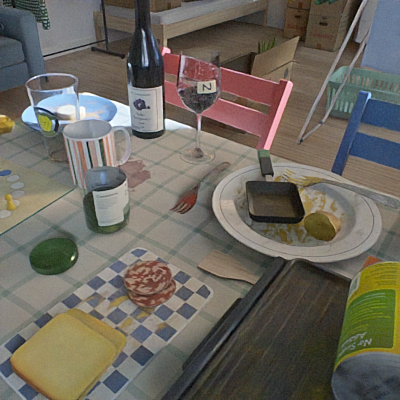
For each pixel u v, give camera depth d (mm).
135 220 631
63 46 3857
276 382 318
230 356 336
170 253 572
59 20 3740
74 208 653
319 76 3534
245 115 1032
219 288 521
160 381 416
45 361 408
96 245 582
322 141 2515
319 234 587
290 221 608
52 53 3418
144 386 411
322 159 2329
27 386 403
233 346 342
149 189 703
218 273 537
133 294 501
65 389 386
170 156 799
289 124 2709
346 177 2174
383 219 647
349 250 553
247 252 577
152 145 835
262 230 605
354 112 923
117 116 947
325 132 2621
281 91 965
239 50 4151
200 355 330
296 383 318
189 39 4467
